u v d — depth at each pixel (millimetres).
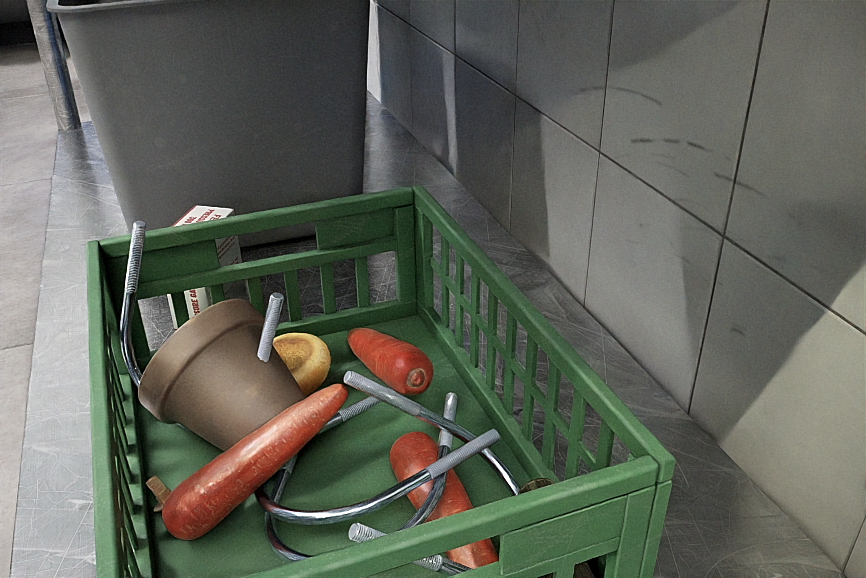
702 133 649
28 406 710
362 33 864
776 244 592
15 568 556
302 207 708
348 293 869
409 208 745
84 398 719
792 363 600
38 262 1251
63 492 619
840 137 515
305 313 836
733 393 676
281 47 839
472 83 1090
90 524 591
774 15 549
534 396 590
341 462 629
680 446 656
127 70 797
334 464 627
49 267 928
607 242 829
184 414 593
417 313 810
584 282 895
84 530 586
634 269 789
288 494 600
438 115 1244
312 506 589
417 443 589
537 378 737
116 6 753
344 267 918
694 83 646
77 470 640
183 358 576
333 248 743
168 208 895
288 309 761
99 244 659
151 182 871
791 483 626
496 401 662
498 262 923
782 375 613
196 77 825
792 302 588
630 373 741
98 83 795
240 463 545
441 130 1245
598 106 793
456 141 1192
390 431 659
